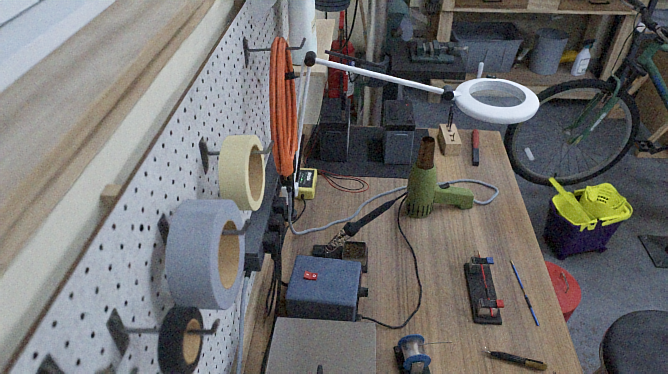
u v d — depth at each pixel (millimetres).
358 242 1195
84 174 421
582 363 1982
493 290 1110
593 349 2031
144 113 530
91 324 398
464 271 1170
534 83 3444
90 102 369
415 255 1212
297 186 1253
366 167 1491
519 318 1065
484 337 1029
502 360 987
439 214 1328
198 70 634
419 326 1051
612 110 3412
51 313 345
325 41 1262
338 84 2610
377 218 1317
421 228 1286
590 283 2302
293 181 1165
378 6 1667
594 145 3191
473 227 1288
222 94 732
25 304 353
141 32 476
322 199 1380
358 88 3721
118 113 449
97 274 404
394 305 1094
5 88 387
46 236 374
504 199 1375
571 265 2390
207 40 726
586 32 3703
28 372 324
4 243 312
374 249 1228
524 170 2585
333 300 990
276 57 823
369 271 1172
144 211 486
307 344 800
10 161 310
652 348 1207
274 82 823
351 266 1060
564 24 3752
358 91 3726
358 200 1376
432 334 1035
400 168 1486
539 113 3511
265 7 891
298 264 1066
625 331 1248
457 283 1142
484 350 994
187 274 494
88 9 502
